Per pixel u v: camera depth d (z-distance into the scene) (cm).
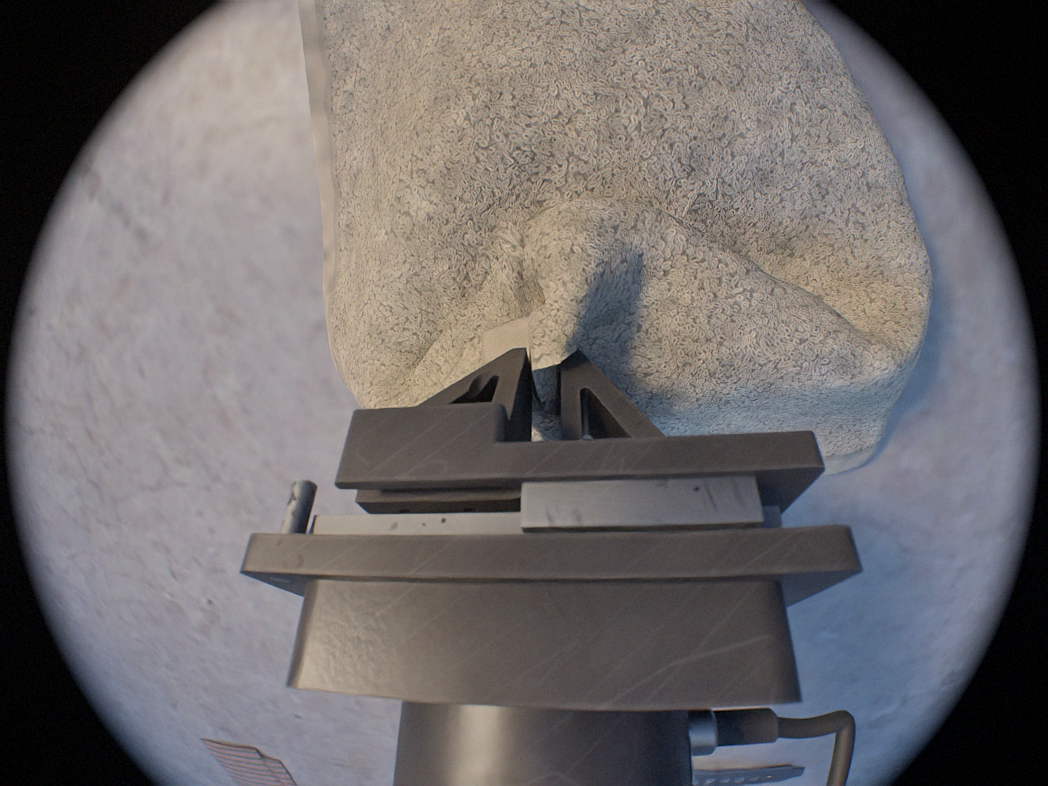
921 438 18.6
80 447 24.3
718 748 27.1
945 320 16.7
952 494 19.3
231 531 24.8
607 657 6.4
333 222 17.5
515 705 6.3
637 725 6.6
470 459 8.1
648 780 6.2
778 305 12.2
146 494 24.8
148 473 24.1
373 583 7.5
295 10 15.2
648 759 6.4
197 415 22.3
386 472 8.2
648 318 12.5
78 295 20.6
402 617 7.1
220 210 18.4
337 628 7.2
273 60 16.0
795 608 22.5
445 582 7.3
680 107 11.6
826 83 11.4
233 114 16.9
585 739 6.2
